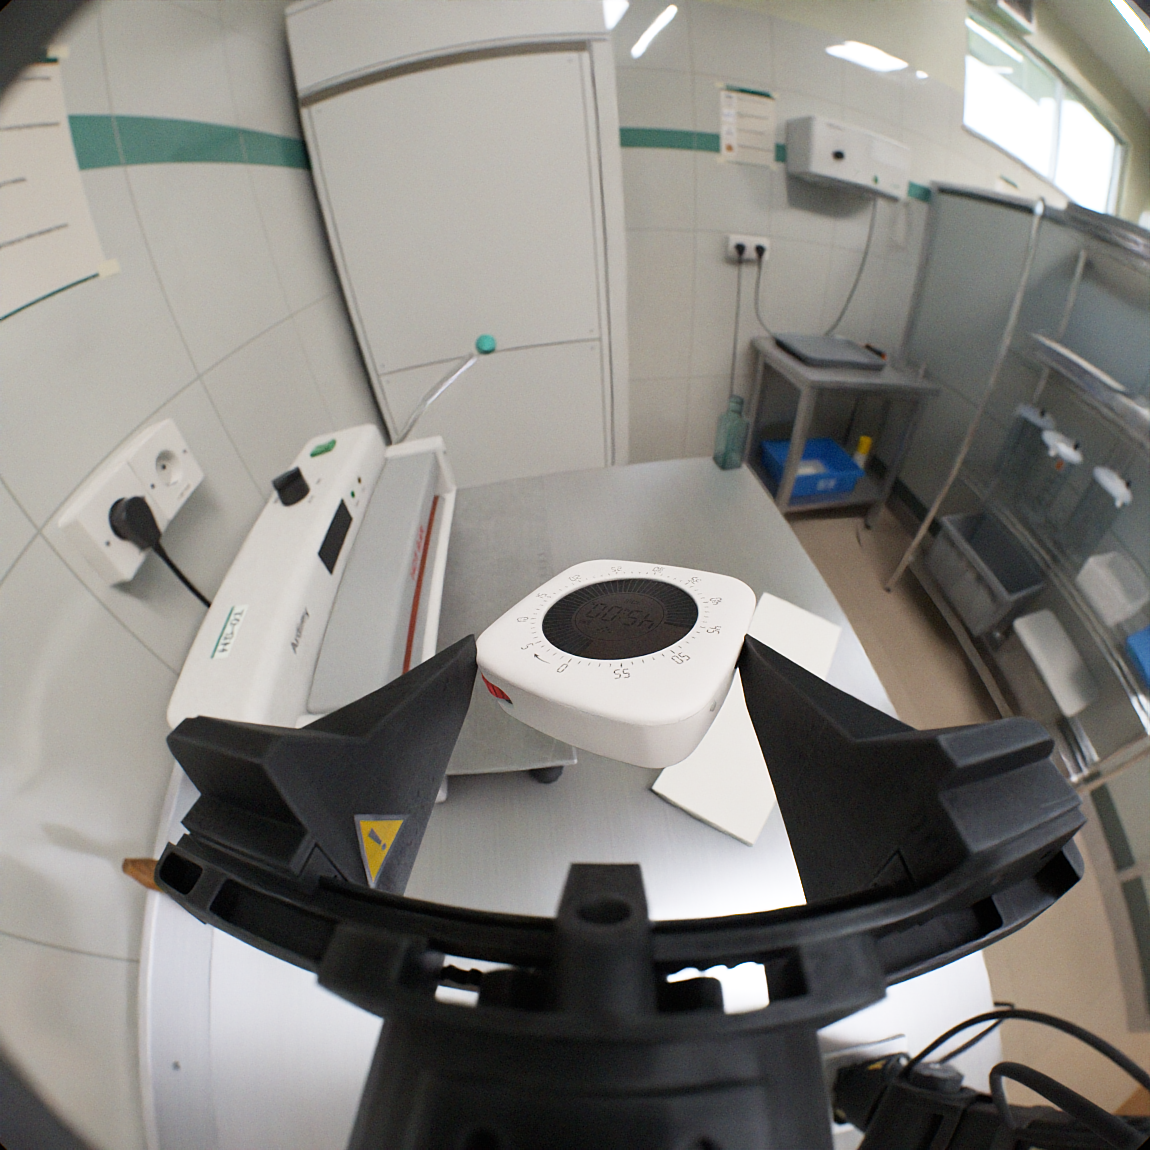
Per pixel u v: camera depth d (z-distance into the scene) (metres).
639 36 0.641
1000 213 0.689
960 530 1.232
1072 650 0.789
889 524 1.800
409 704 0.089
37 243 0.107
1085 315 0.557
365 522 0.402
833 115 0.786
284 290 0.551
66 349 0.180
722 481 0.644
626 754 0.107
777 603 0.454
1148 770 0.455
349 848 0.065
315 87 0.383
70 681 0.197
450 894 0.294
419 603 0.413
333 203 0.583
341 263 0.683
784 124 0.848
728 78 0.740
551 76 0.458
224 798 0.056
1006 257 0.763
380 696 0.089
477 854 0.319
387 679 0.282
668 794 0.330
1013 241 0.700
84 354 0.203
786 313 1.414
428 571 0.446
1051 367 0.618
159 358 0.307
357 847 0.068
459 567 0.458
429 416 0.994
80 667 0.211
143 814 0.238
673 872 0.297
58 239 0.127
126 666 0.266
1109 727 0.649
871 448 1.906
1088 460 0.714
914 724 1.134
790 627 0.431
